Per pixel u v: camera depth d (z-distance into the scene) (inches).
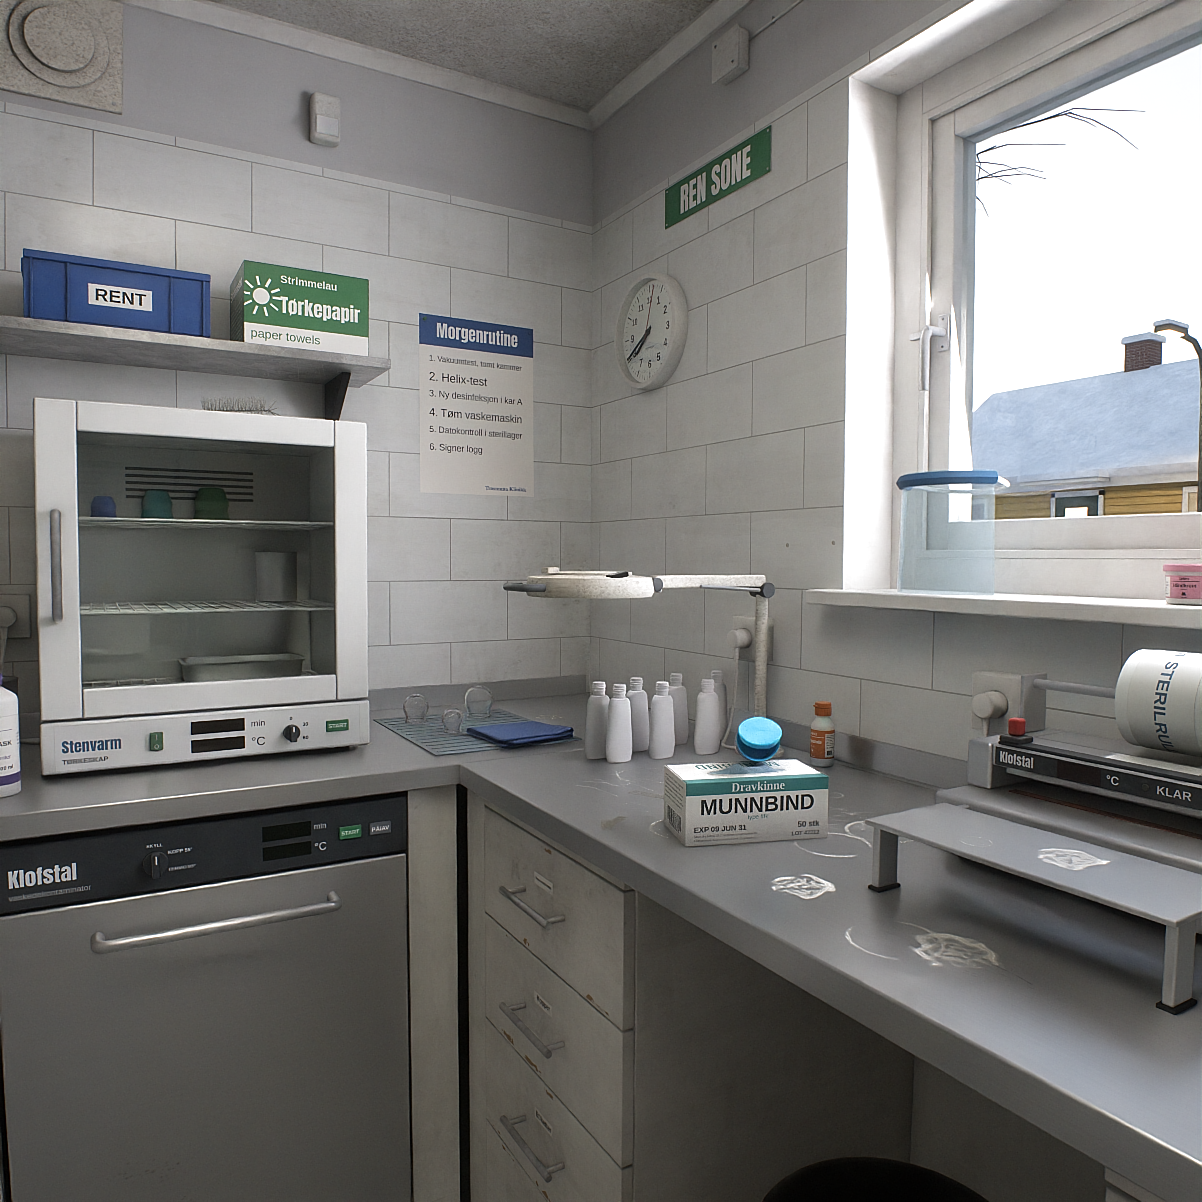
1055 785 42.26
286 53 74.12
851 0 59.13
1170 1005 26.73
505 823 55.51
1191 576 41.13
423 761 60.48
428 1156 61.04
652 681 82.11
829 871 39.42
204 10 69.92
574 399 89.84
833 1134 51.74
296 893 55.28
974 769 42.32
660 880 39.10
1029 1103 23.65
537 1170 49.25
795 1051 49.78
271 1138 55.09
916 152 60.63
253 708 59.54
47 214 65.90
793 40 64.10
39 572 52.65
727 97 70.84
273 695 59.99
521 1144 51.19
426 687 82.72
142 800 50.16
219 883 52.99
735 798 43.13
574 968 47.96
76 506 53.52
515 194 85.52
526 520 87.73
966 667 52.69
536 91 84.08
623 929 43.48
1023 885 37.62
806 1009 50.05
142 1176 51.29
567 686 90.41
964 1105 51.77
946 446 59.87
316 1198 56.71
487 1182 59.63
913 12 54.73
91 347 63.03
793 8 63.99
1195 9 45.26
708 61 72.85
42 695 53.02
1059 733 44.03
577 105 86.72
